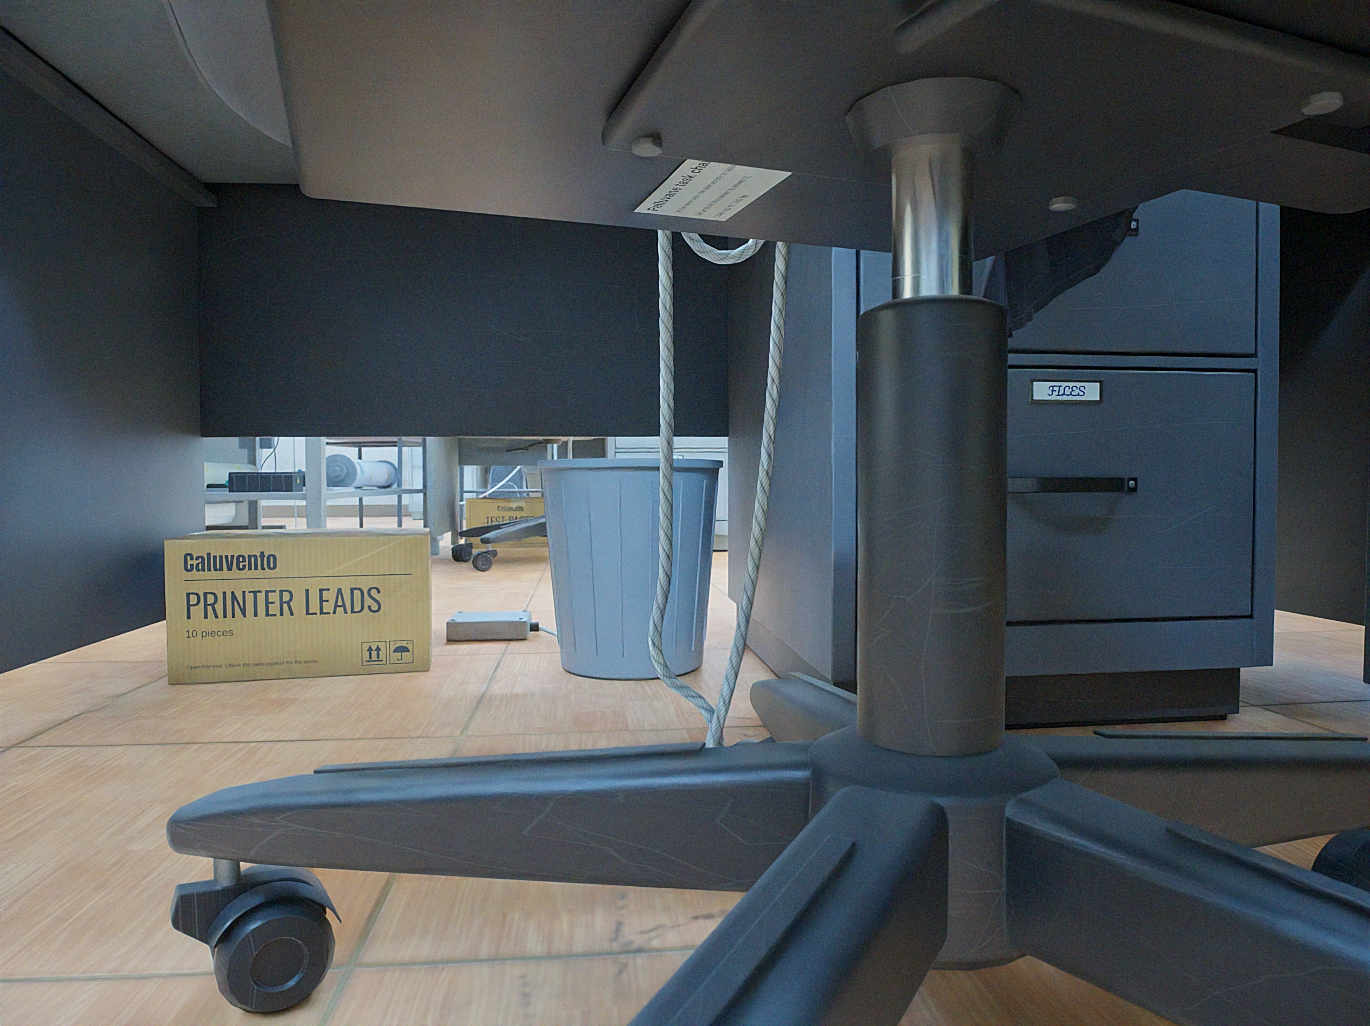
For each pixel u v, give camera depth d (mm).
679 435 1314
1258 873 238
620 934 459
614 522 1028
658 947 446
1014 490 773
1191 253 794
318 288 1252
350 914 480
